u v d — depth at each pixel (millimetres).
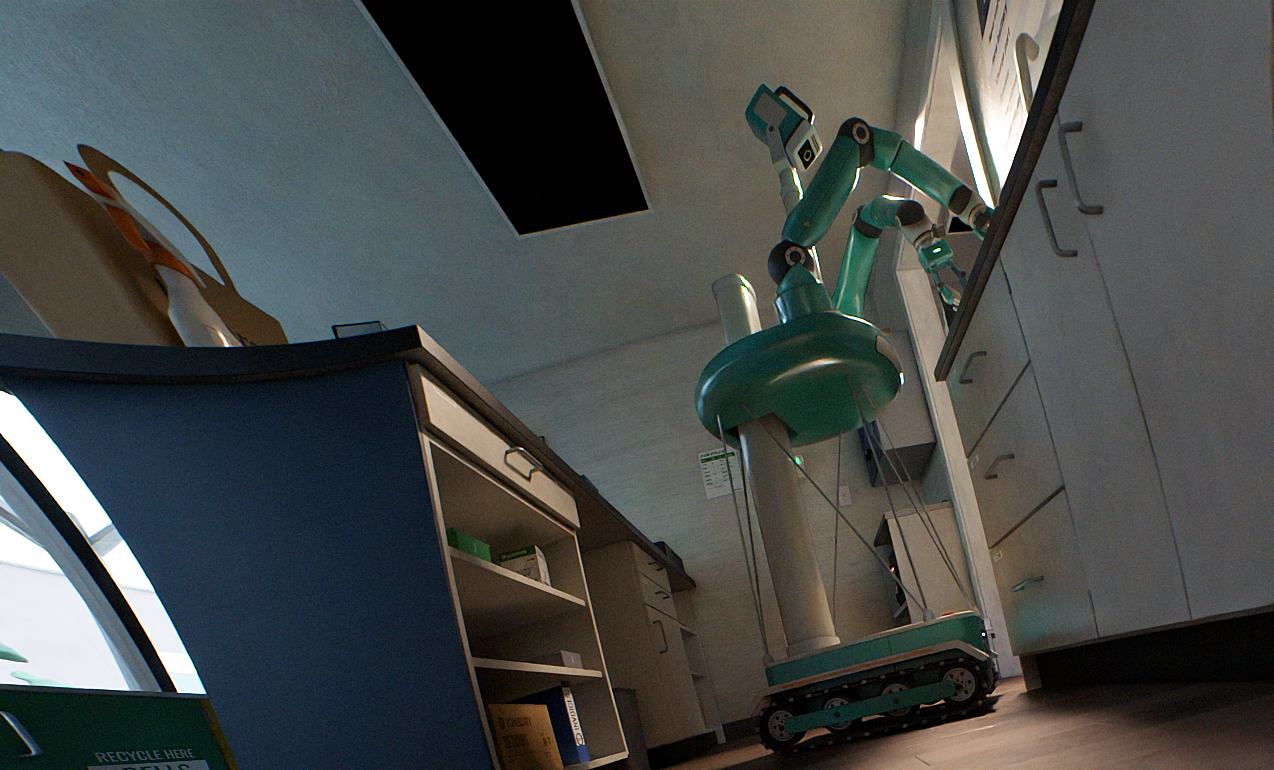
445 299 2293
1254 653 765
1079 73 631
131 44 1581
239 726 869
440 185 1862
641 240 2317
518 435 1200
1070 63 641
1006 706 1288
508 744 1097
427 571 892
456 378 935
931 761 755
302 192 1831
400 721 913
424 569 890
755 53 1709
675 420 3158
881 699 1330
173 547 826
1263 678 760
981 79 1379
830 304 1231
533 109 1679
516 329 2615
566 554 1600
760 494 1448
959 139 2171
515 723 1152
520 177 1848
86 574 1864
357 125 1698
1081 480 983
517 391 2997
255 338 959
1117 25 564
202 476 820
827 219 1165
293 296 2128
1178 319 619
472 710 931
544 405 3033
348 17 1529
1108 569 987
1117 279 697
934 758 774
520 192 1896
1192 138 510
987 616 2850
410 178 1829
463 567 1019
